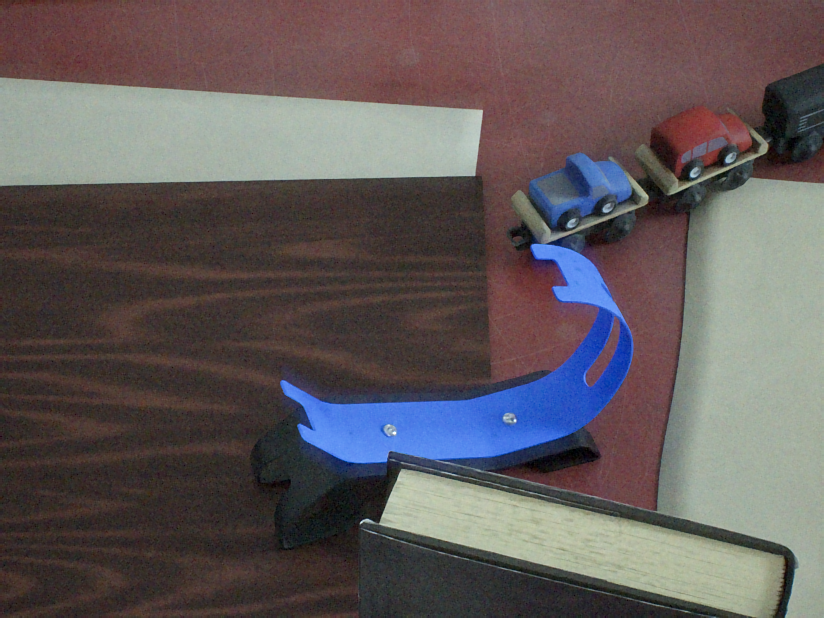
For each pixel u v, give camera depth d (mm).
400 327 1116
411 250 1148
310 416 1001
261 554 1032
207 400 1089
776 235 1153
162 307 1127
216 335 1115
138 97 1226
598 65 1236
